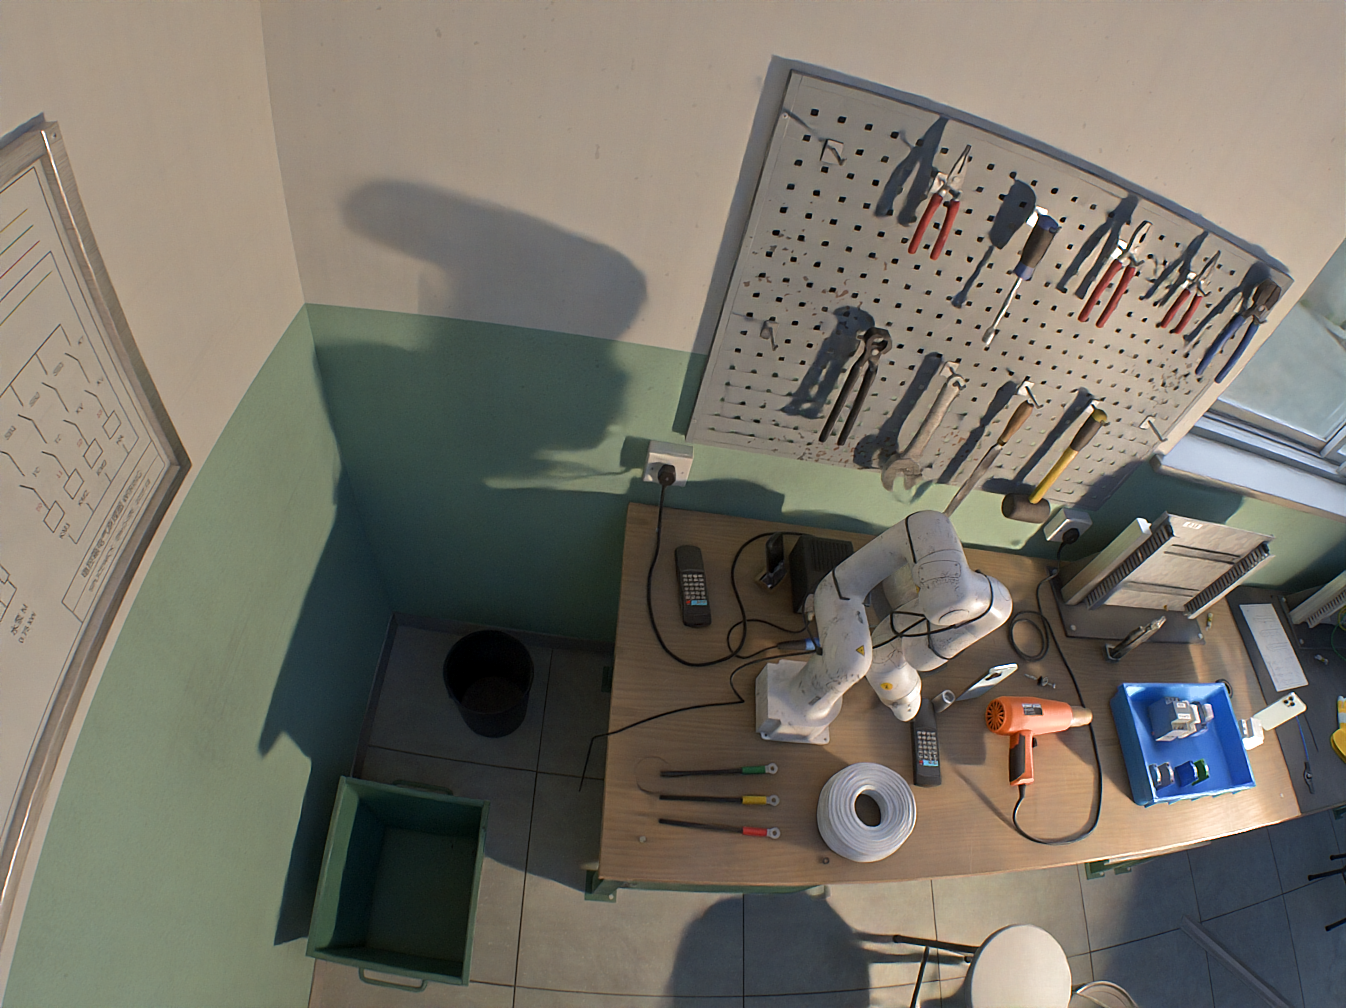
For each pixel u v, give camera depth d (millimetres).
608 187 884
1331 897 1790
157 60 491
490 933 1467
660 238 950
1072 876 1800
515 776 1747
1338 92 606
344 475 1369
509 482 1402
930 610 842
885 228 898
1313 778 1258
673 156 846
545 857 1624
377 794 1308
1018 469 1297
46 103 365
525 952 1456
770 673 1137
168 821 714
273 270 893
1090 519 1419
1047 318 998
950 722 1219
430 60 726
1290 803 1201
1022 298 973
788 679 1135
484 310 1055
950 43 692
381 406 1228
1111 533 1500
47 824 467
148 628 684
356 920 1287
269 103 744
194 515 781
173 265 637
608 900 1579
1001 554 1527
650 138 825
